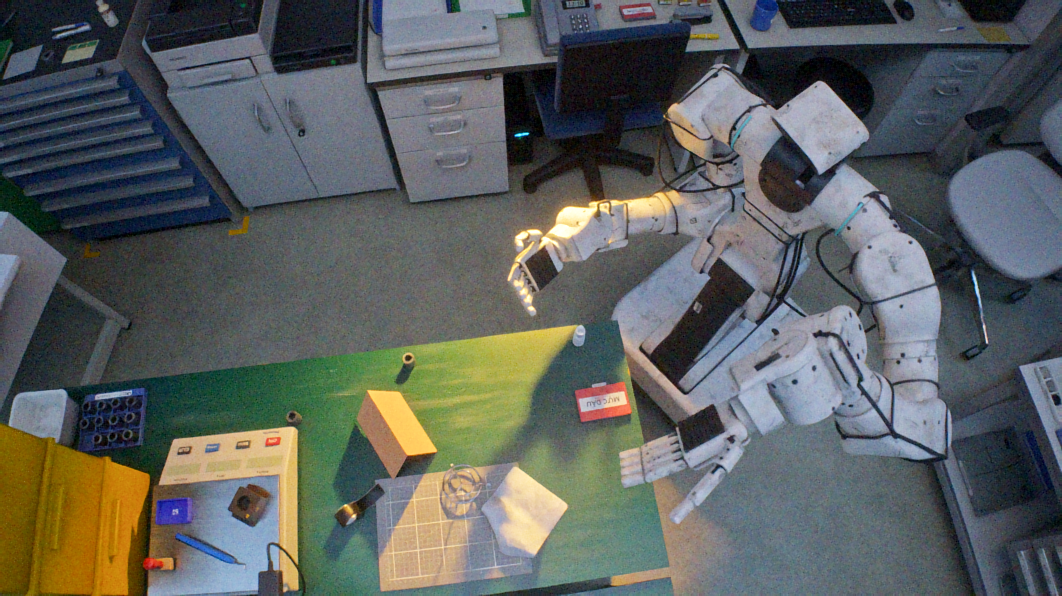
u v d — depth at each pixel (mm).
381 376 1302
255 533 1058
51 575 848
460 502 1162
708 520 1909
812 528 1889
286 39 1827
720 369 1746
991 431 1849
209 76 1789
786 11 1900
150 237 2411
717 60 1943
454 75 1796
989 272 2169
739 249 1267
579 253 1175
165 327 2223
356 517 1156
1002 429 1824
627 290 2289
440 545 1142
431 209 2459
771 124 986
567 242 1167
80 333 2211
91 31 1641
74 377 2127
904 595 1781
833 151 849
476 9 1914
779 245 1133
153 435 1237
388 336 2206
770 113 996
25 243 1524
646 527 1159
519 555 1118
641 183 2515
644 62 1735
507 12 1905
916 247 865
